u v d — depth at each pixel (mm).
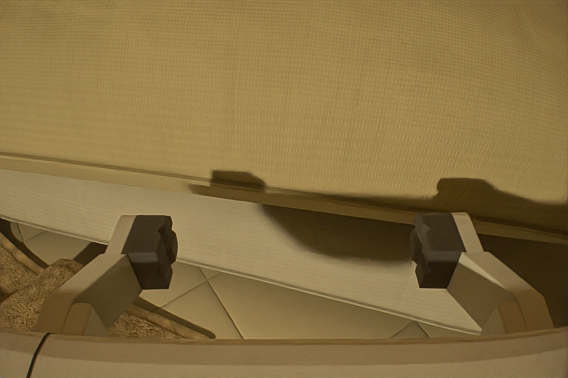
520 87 143
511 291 106
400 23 145
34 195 288
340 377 84
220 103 151
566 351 83
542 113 144
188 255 292
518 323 98
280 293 342
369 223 257
